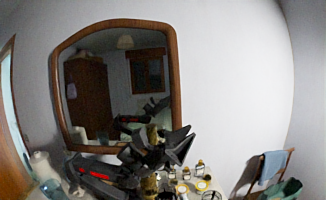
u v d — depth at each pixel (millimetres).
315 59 332
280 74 611
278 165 564
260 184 564
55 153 712
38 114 649
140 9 544
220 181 764
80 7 521
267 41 568
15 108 625
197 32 573
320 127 319
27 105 634
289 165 595
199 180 586
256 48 582
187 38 580
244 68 608
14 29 473
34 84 605
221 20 555
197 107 648
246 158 730
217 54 595
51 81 607
